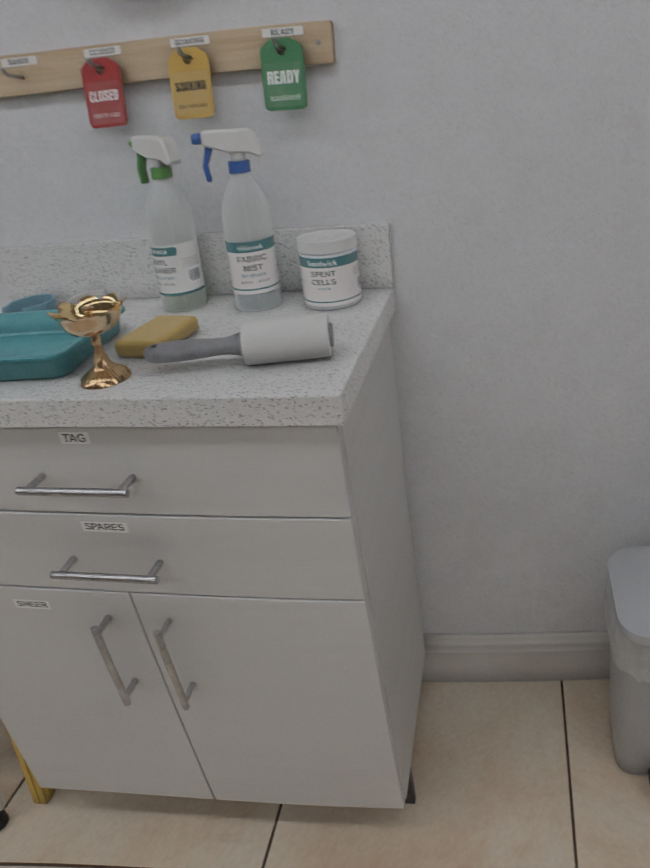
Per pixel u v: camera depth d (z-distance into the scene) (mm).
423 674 1383
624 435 1153
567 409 1133
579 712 1306
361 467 831
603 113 938
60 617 863
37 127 947
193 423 714
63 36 893
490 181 982
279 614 843
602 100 931
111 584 833
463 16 887
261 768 988
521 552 1259
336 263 921
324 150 965
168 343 750
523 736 1259
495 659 1360
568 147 959
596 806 1113
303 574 813
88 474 760
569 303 1057
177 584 828
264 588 825
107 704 937
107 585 834
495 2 878
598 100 931
